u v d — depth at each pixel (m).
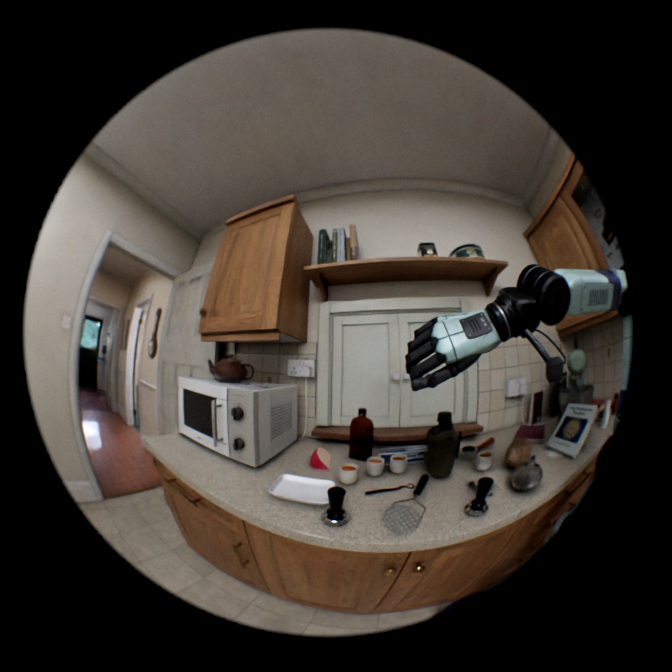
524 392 0.537
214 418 0.496
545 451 0.218
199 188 0.966
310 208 1.206
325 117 0.569
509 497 0.158
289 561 0.223
